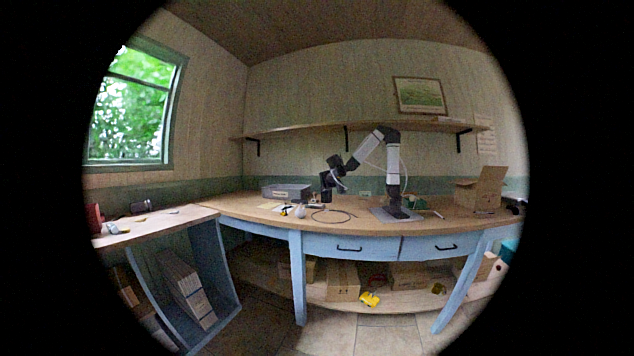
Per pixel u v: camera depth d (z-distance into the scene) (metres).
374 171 1.115
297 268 0.634
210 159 1.147
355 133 1.149
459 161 0.837
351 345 0.481
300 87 1.286
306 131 1.175
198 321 0.459
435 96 0.862
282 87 1.352
